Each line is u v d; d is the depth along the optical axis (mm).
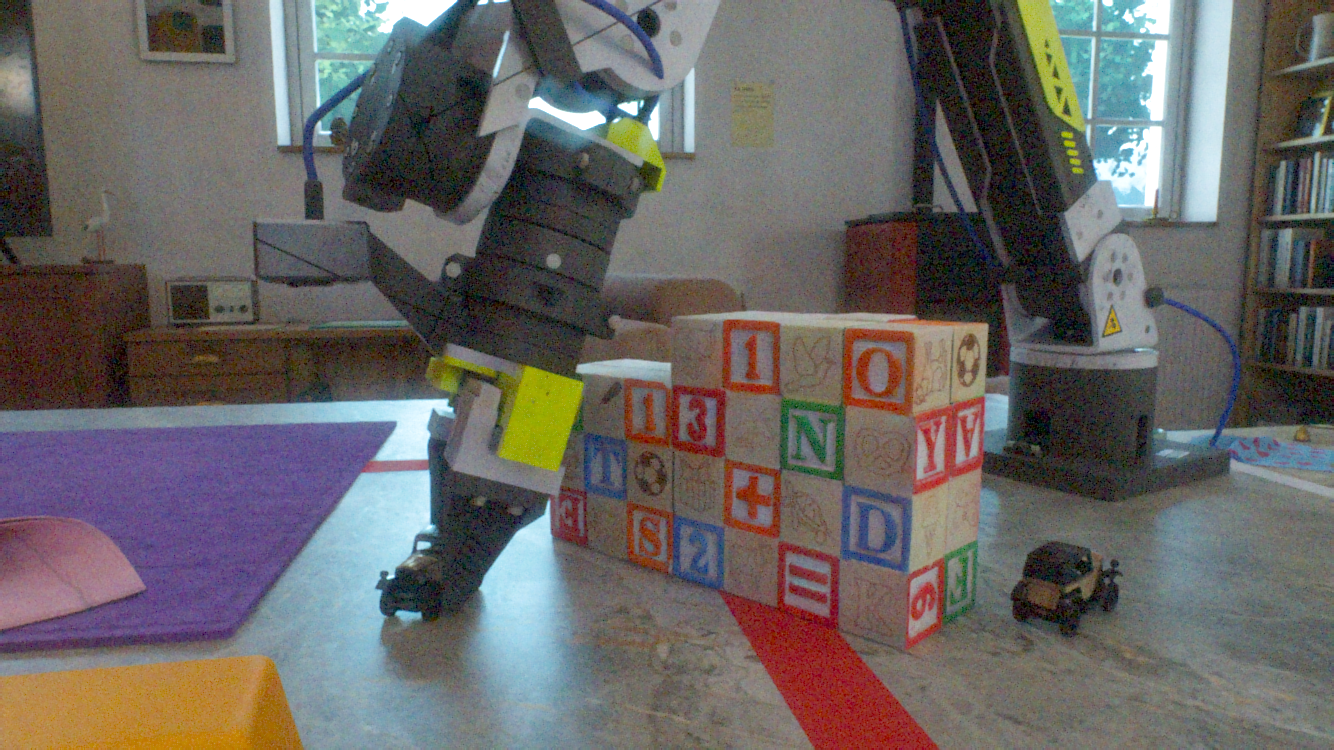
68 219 3111
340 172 3248
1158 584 411
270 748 157
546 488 338
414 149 334
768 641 351
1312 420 3708
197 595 390
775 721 291
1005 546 466
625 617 376
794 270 3598
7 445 710
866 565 349
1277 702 302
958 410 355
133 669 167
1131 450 599
